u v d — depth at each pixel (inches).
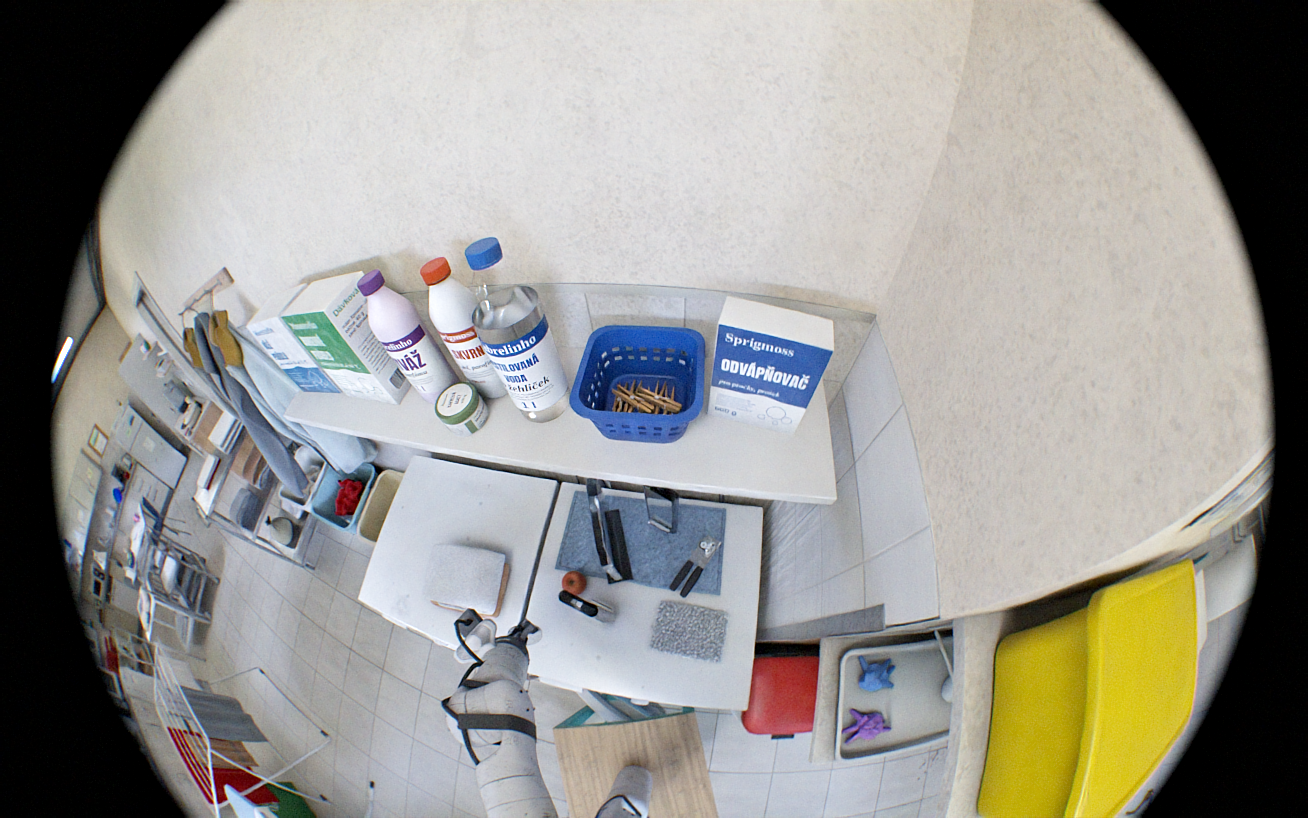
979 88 5.33
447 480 40.77
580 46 8.37
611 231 16.05
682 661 29.80
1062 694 3.92
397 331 15.73
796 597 25.21
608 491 39.84
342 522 57.42
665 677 28.97
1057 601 8.18
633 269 17.88
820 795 39.55
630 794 18.71
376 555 34.85
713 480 17.97
